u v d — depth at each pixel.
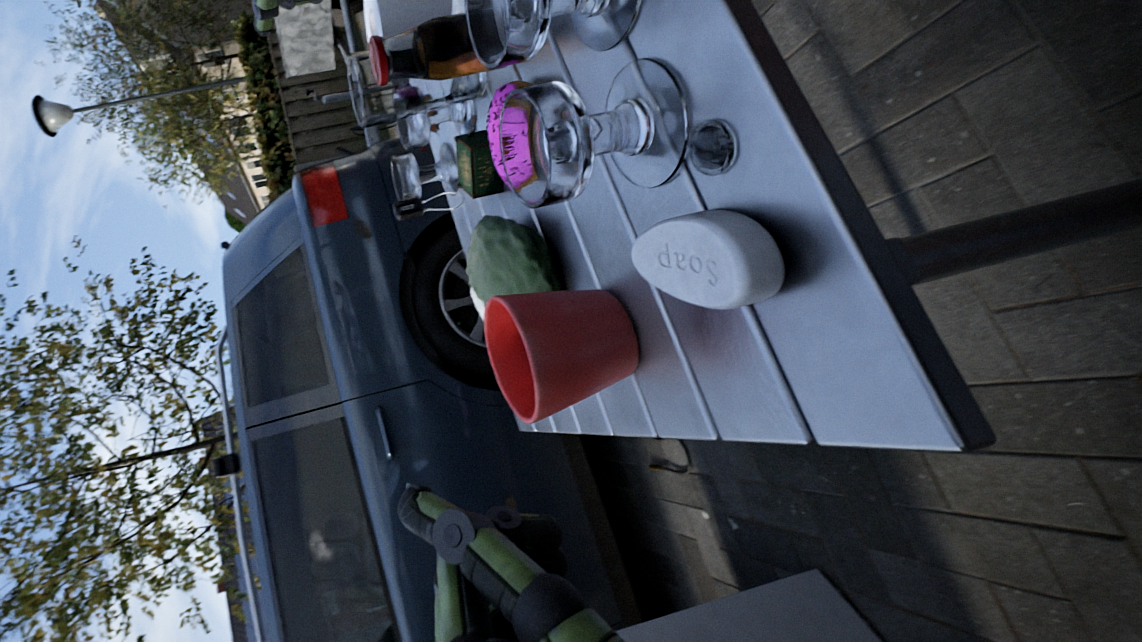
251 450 2.057
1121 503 0.682
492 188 0.617
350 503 4.330
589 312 0.411
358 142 5.201
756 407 0.307
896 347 0.222
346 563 2.077
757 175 0.271
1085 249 0.663
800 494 1.192
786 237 0.263
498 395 1.899
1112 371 0.663
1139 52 0.587
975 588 0.876
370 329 1.977
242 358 2.161
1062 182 0.670
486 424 1.862
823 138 0.246
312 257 2.083
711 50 0.282
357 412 1.895
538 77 0.477
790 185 0.254
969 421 0.209
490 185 0.615
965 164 0.765
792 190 0.254
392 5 0.630
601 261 0.441
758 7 1.027
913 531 0.958
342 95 3.197
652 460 1.776
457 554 0.172
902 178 0.847
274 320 3.491
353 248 2.075
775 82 0.255
